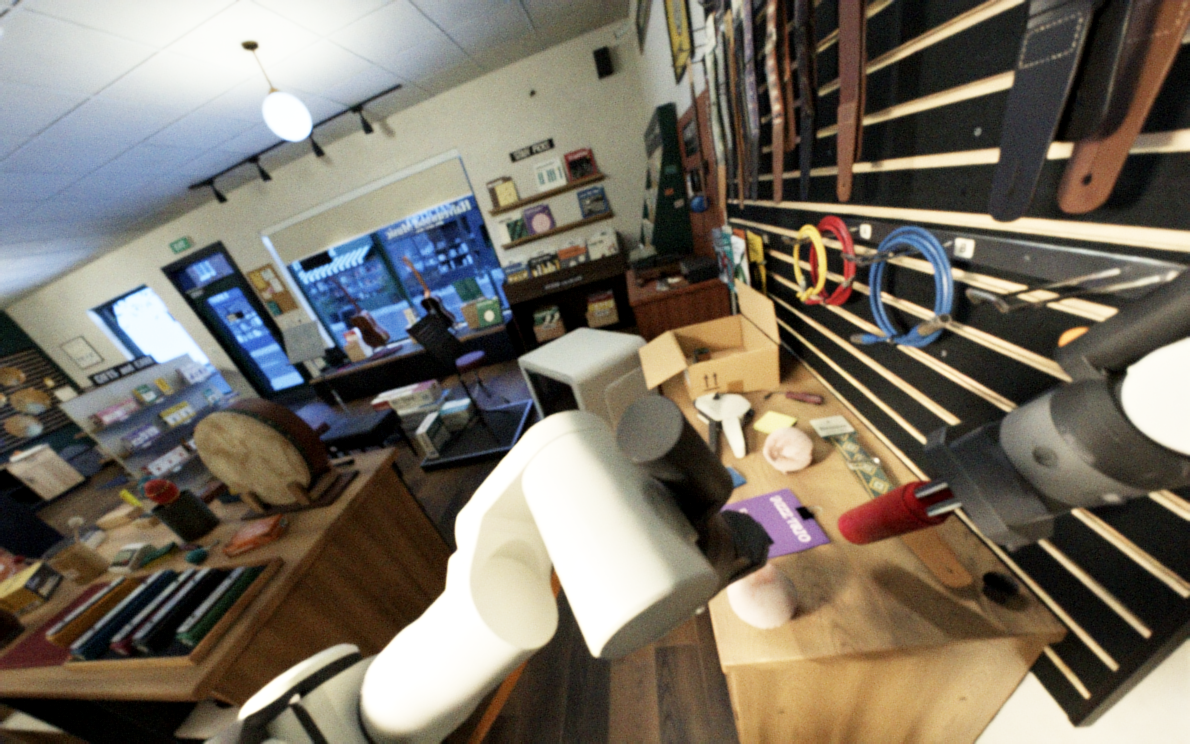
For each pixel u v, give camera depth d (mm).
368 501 1259
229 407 1076
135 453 3255
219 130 2934
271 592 880
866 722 633
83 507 4704
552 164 4054
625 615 140
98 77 1898
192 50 1978
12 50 1539
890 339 607
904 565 571
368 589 1182
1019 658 496
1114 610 385
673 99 2277
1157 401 186
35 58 1627
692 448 175
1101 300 345
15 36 1482
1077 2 231
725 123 995
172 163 3171
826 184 798
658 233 2645
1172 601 330
